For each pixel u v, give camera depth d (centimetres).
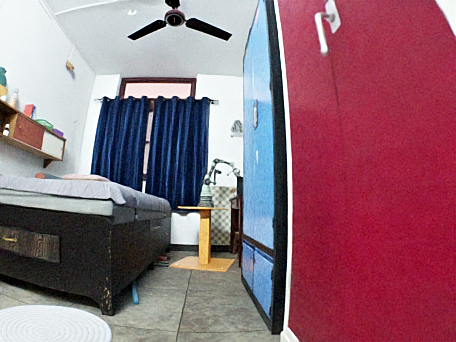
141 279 166.5
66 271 97.7
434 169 24.5
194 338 85.6
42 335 60.8
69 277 97.4
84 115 324.2
